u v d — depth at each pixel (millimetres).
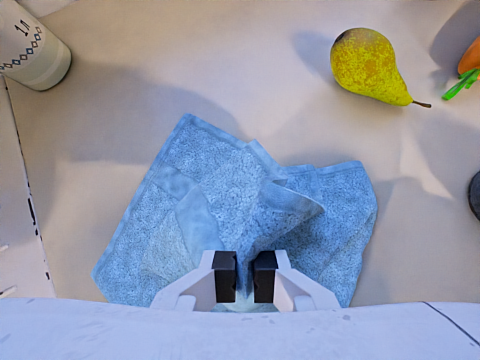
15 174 230
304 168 199
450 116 205
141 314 50
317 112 216
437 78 213
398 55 221
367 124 210
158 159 215
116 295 184
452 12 226
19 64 205
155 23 252
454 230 186
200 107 225
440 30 223
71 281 204
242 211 136
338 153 207
